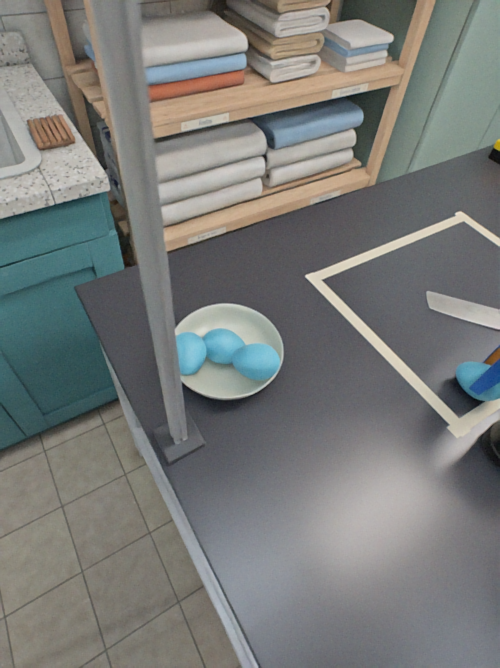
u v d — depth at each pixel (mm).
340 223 1001
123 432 1459
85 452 1408
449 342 796
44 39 1132
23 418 1258
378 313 831
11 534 1246
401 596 536
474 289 888
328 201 1054
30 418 1275
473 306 849
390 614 524
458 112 1400
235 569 544
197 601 1168
